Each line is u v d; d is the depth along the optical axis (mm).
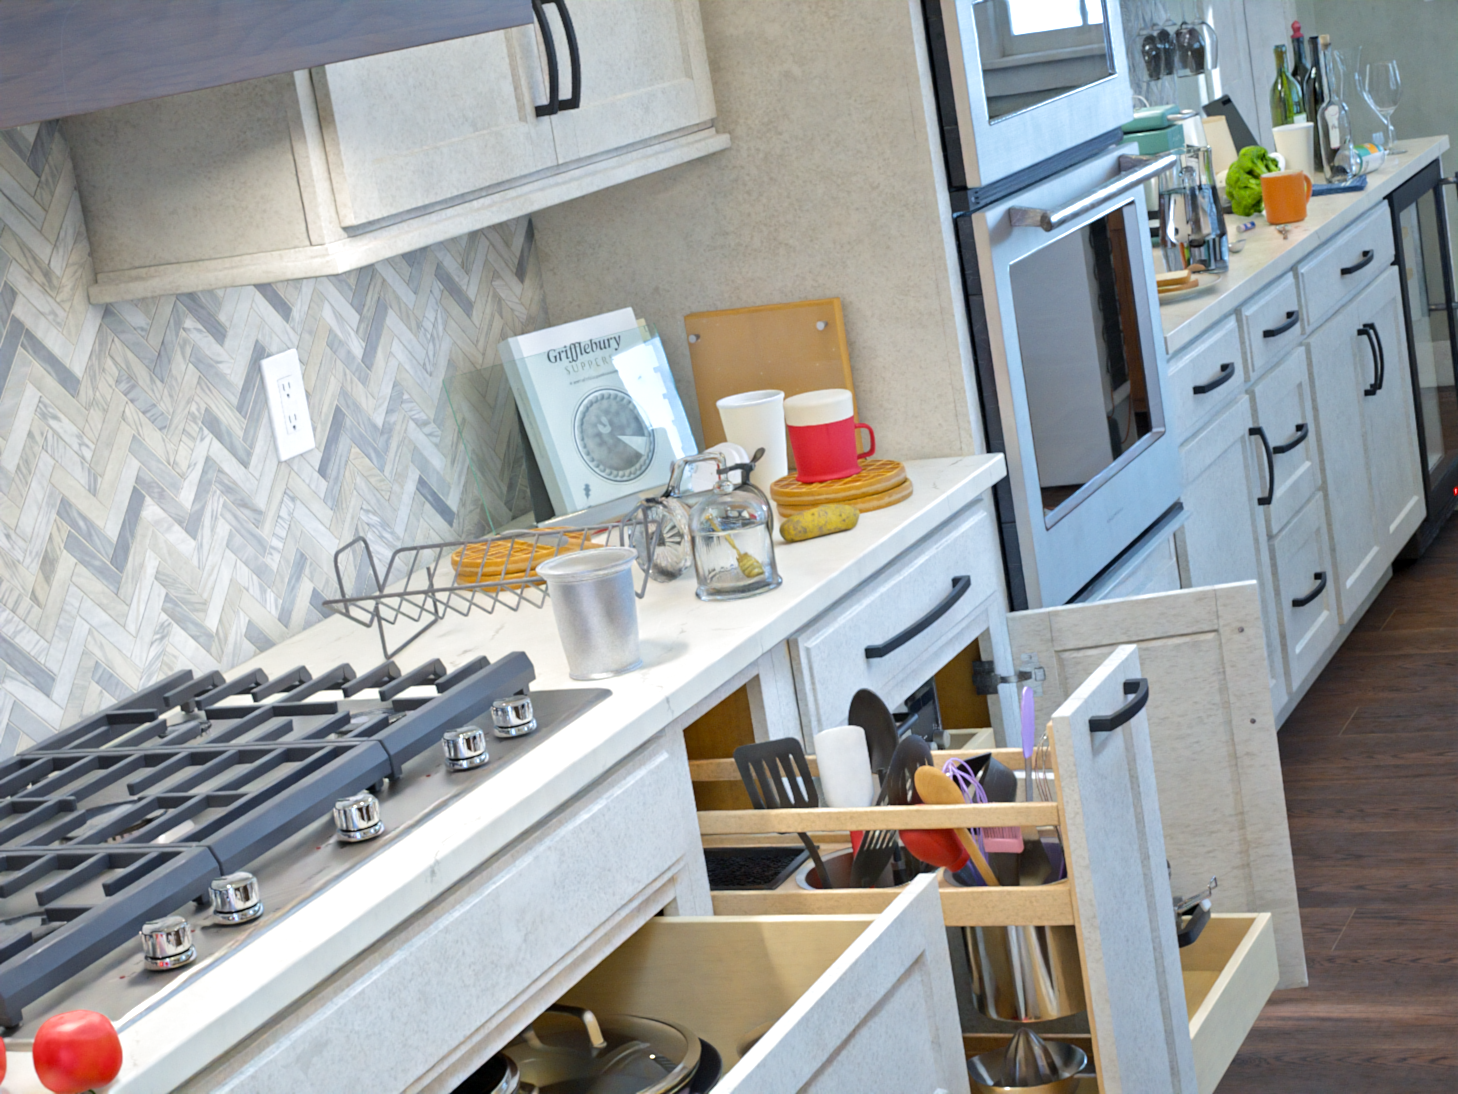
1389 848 4850
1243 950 3734
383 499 3689
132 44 2300
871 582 3520
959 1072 2926
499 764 2745
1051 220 3899
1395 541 6225
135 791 2713
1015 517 3974
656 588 3423
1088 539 4192
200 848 2457
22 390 3050
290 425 3496
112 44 2276
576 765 2747
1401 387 6426
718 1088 2450
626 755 2933
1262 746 3920
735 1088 2448
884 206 3887
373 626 3472
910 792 3277
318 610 3537
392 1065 2457
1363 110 8667
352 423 3634
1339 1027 4152
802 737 3337
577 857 2780
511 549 3417
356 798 2574
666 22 3815
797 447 3715
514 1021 2692
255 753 2765
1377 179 6298
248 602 3403
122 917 2339
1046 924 2952
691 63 3857
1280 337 5417
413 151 3195
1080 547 4156
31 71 2182
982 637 3941
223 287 3090
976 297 3916
